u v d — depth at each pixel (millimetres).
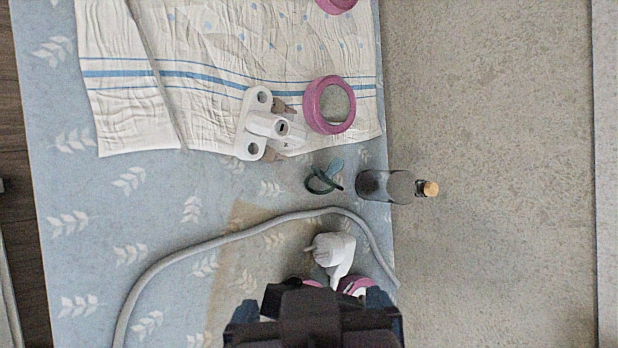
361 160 432
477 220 507
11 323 768
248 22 335
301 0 372
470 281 526
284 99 360
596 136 376
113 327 269
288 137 338
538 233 443
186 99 299
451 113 523
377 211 450
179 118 295
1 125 908
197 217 308
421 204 584
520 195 456
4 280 760
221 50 318
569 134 406
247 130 317
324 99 366
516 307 475
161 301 290
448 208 544
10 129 918
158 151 288
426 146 564
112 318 268
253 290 342
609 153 369
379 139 452
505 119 461
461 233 530
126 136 271
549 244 434
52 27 244
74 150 253
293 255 371
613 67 359
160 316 289
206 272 313
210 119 312
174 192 296
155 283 287
